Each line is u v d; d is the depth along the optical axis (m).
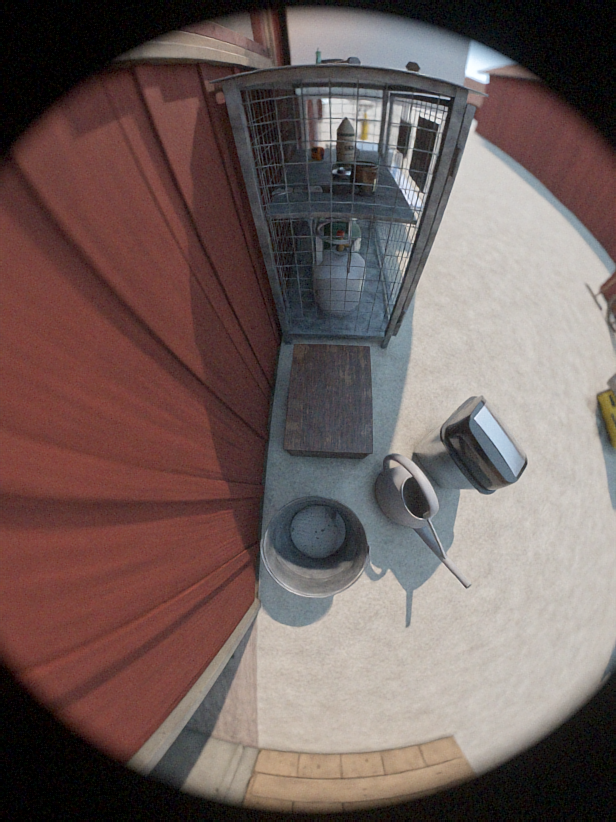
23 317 0.085
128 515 0.210
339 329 0.926
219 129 0.237
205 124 0.205
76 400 0.150
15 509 0.079
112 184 0.121
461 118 0.175
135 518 0.221
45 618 0.069
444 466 0.653
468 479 0.533
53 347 0.119
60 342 0.126
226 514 0.501
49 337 0.114
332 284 0.759
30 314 0.091
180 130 0.166
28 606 0.059
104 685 0.084
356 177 0.446
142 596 0.201
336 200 0.490
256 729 0.441
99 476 0.169
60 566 0.107
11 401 0.084
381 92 0.453
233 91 0.170
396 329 0.856
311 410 0.732
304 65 0.126
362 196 0.498
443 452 0.616
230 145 0.305
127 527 0.205
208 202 0.307
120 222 0.154
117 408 0.204
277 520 0.607
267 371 0.815
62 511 0.125
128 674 0.123
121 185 0.133
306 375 0.771
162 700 0.146
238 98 0.186
